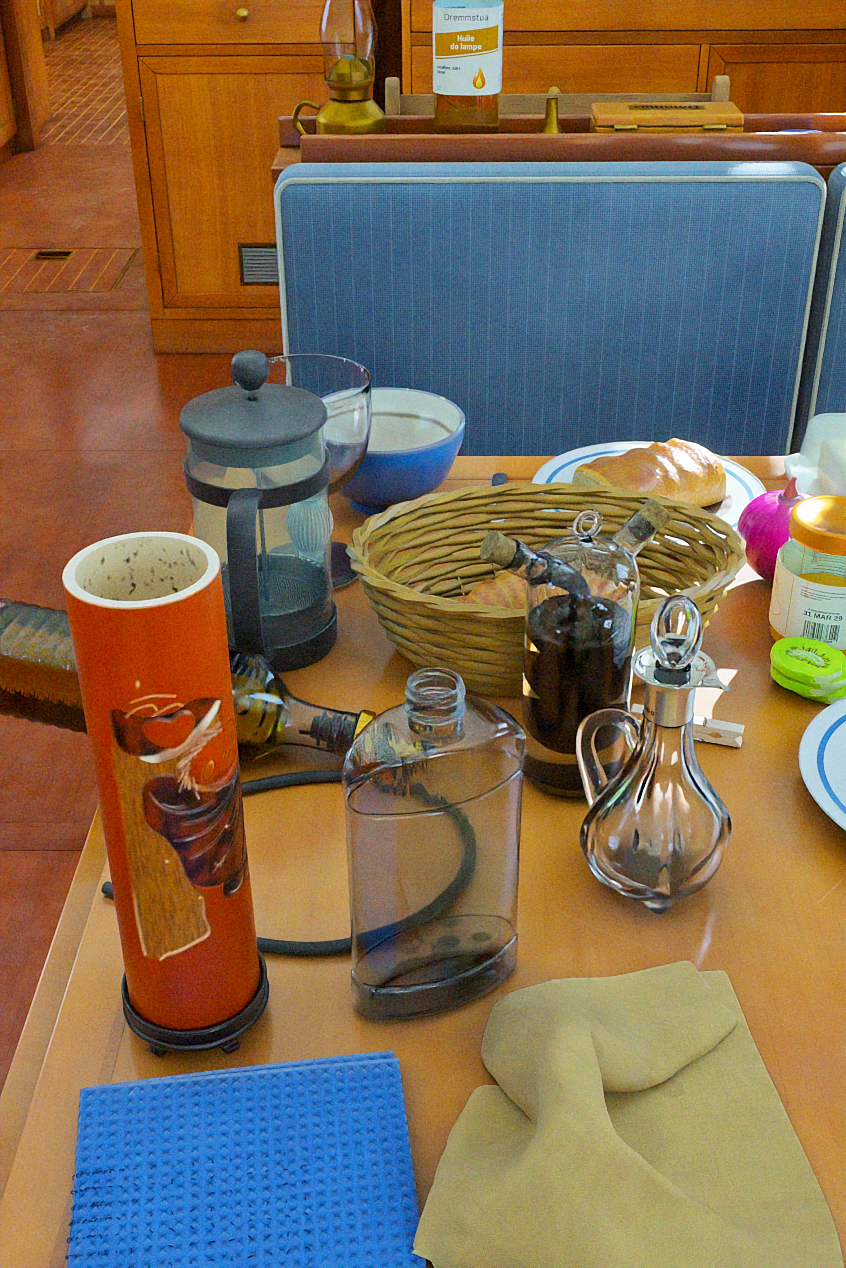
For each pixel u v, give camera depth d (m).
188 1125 0.642
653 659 0.731
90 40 7.403
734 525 1.122
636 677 0.950
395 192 1.546
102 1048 0.696
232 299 3.428
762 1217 0.609
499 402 1.669
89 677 0.579
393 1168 0.622
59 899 1.834
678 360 1.638
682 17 2.990
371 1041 0.698
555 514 1.042
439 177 1.543
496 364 1.644
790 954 0.746
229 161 3.259
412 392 1.214
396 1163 0.624
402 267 1.585
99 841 0.862
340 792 0.866
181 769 0.598
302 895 0.788
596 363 1.642
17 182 4.937
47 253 4.242
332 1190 0.613
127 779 0.600
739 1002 0.718
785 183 1.537
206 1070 0.683
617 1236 0.578
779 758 0.891
